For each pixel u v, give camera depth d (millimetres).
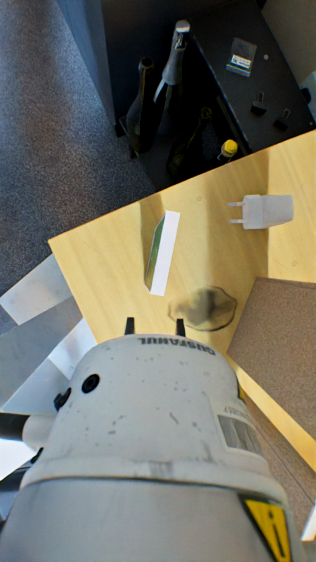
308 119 500
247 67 475
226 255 269
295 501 146
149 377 72
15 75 903
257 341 229
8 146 932
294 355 177
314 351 160
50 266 979
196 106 783
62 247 258
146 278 262
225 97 488
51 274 982
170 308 271
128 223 260
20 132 929
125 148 959
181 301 272
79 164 956
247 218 226
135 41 496
